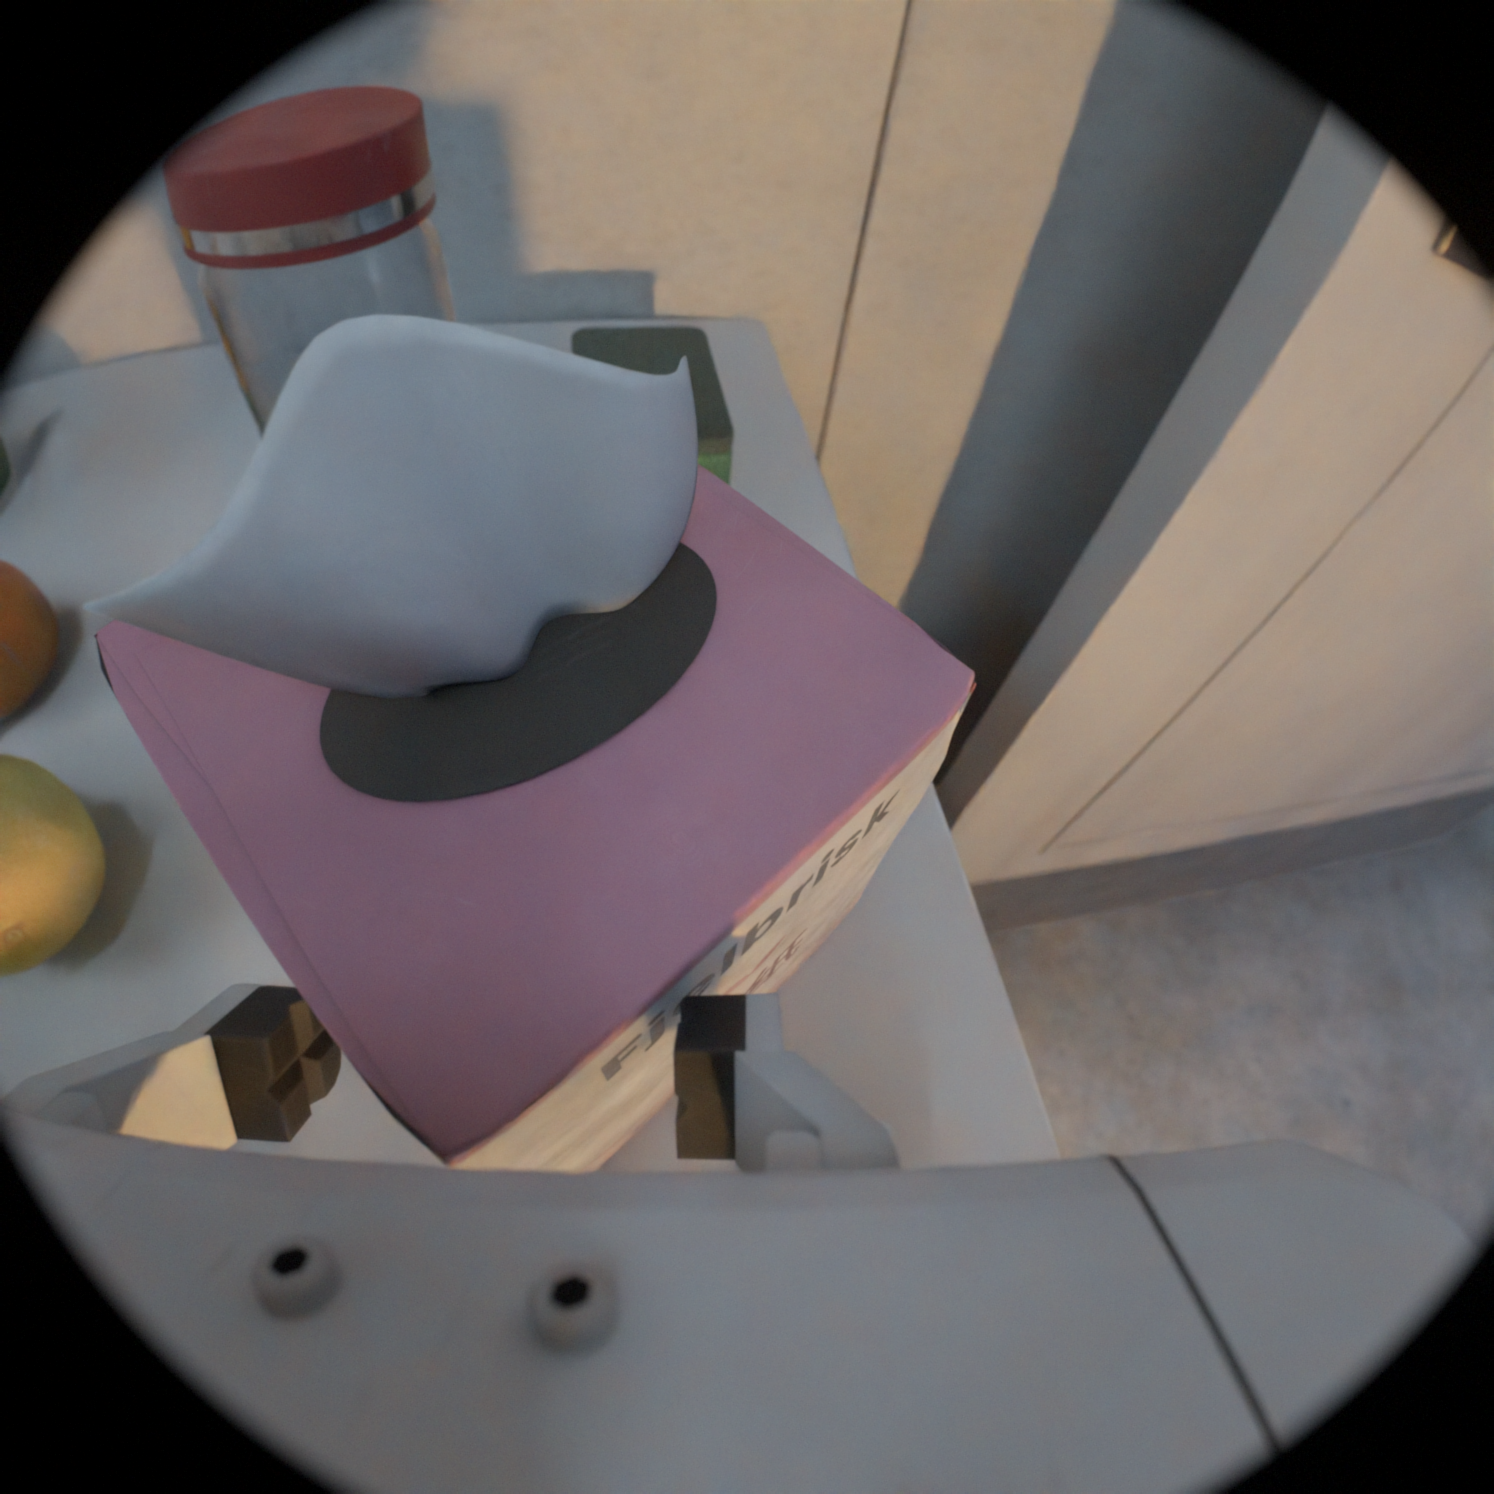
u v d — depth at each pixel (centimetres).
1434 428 33.0
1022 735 52.9
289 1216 5.5
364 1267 5.1
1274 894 112.2
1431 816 103.8
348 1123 18.7
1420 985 106.5
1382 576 44.2
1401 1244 5.1
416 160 16.5
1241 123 36.1
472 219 35.0
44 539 27.8
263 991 10.6
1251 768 68.4
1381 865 117.8
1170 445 35.4
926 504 58.7
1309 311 26.6
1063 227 41.1
